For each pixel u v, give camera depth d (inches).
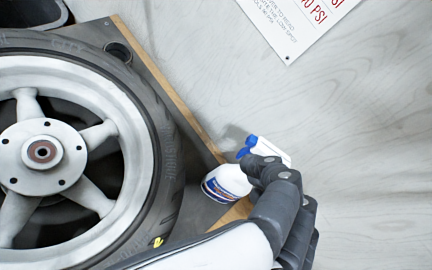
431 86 14.62
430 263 19.19
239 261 4.86
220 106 25.59
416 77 14.86
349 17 15.61
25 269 14.49
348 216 21.84
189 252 4.82
